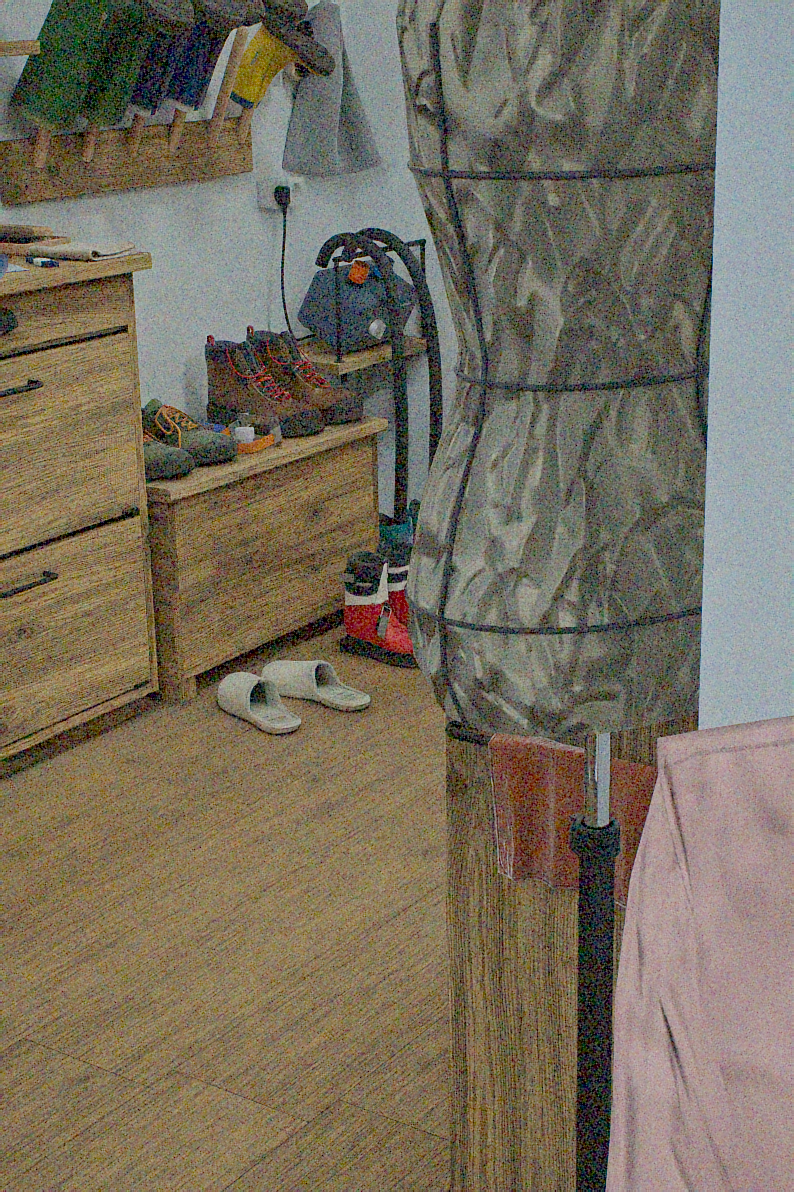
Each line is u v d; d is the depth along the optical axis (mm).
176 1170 2354
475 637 1374
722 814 610
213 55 3945
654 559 1371
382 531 4520
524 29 1235
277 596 4090
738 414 837
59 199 3897
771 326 817
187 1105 2490
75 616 3592
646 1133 653
